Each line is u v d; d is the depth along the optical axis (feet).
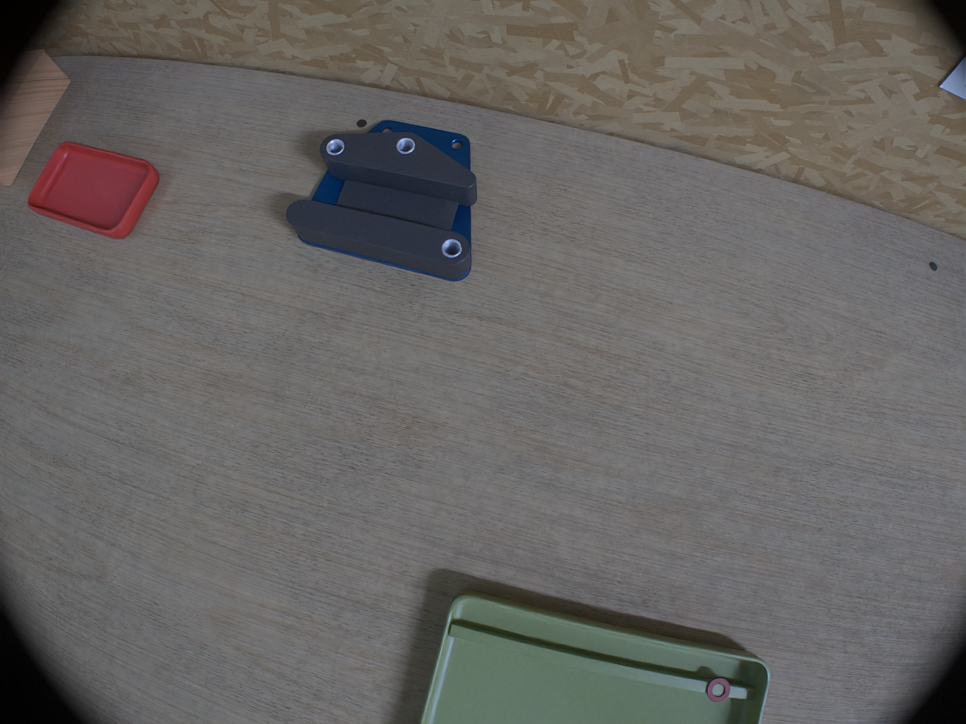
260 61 1.350
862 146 1.095
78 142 1.298
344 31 1.181
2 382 1.110
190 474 1.061
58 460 1.063
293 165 1.266
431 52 1.193
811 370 1.131
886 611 0.986
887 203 1.249
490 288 1.179
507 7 1.015
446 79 1.275
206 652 0.964
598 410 1.105
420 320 1.157
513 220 1.226
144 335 1.145
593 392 1.115
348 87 1.333
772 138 1.170
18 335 1.143
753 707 0.912
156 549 1.017
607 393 1.115
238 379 1.118
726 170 1.270
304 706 0.941
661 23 0.957
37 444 1.071
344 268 1.190
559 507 1.051
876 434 1.091
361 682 0.956
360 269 1.190
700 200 1.245
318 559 1.020
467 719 0.931
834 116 1.042
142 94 1.338
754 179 1.264
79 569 0.999
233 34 1.258
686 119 1.197
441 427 1.093
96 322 1.153
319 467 1.069
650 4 0.922
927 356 1.141
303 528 1.036
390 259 1.156
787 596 1.000
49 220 1.230
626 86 1.148
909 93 0.907
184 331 1.148
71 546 1.012
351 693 0.950
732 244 1.213
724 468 1.072
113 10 1.207
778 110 1.081
